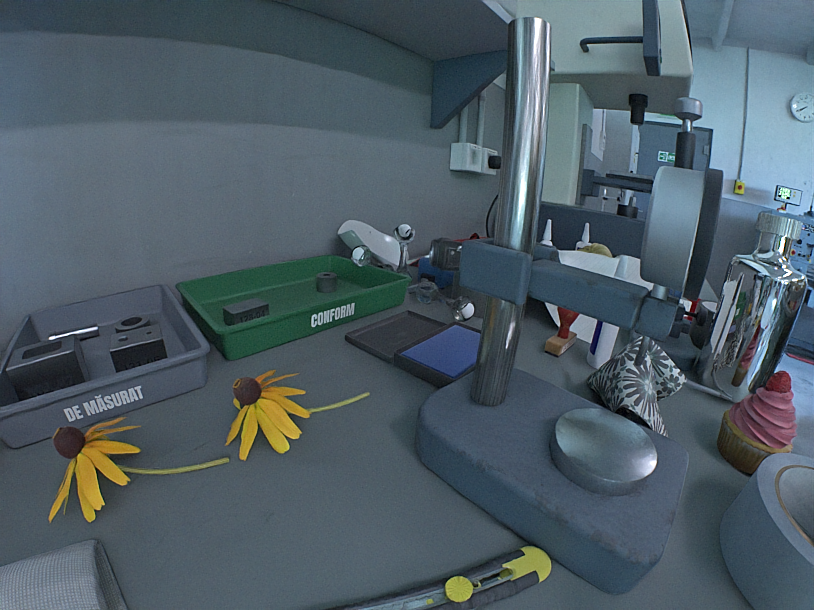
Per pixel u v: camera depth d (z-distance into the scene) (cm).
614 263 44.0
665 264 10.9
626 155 202.8
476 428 18.9
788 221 19.1
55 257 29.5
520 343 38.1
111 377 19.0
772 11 124.6
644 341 13.6
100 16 23.9
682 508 14.9
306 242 59.1
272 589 11.5
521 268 16.3
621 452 14.8
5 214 23.4
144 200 36.9
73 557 8.5
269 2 39.0
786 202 184.4
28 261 26.9
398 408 26.1
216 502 15.7
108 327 33.3
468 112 83.2
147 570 10.7
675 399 26.4
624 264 29.8
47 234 28.1
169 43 31.8
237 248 49.6
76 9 21.5
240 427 22.1
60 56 22.6
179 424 21.2
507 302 18.6
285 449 19.6
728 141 223.5
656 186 10.6
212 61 37.1
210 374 28.0
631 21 56.9
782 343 20.5
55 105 24.4
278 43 43.0
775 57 163.3
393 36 55.1
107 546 11.0
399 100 64.9
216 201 44.9
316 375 29.8
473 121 85.9
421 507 17.1
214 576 11.5
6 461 12.9
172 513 14.2
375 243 68.0
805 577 6.1
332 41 49.4
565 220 86.4
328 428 23.2
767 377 21.8
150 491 15.2
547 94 15.0
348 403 26.2
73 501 12.6
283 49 44.0
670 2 48.6
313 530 15.1
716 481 16.2
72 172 28.6
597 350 32.1
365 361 32.8
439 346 33.7
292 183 53.6
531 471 15.5
